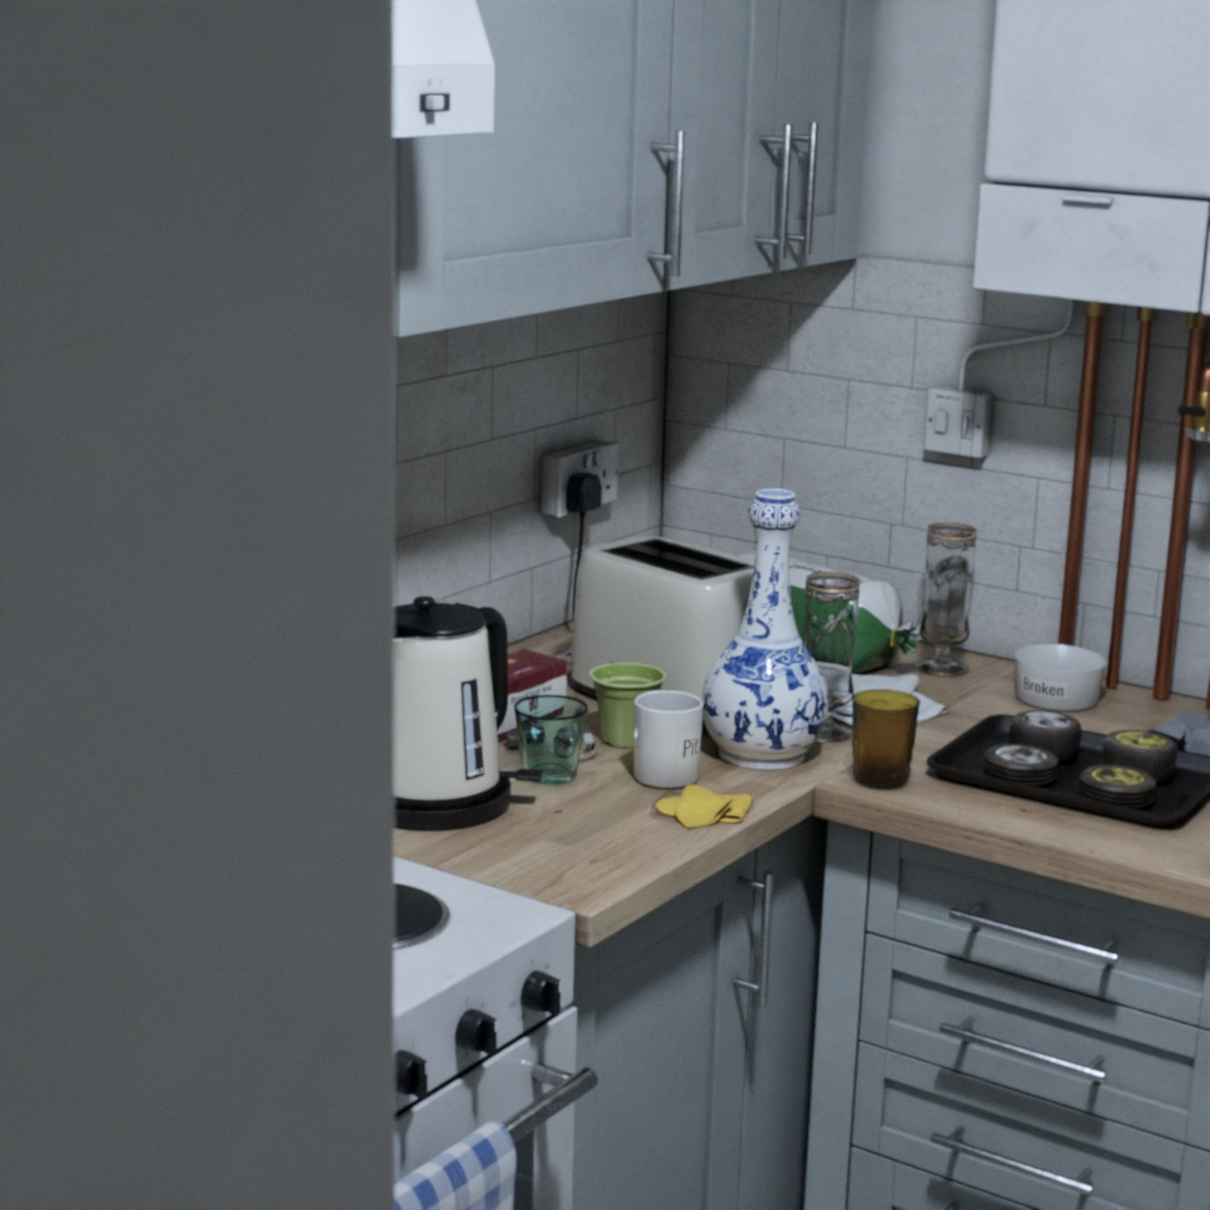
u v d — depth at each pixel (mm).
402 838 2294
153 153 241
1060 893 2376
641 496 3209
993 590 2976
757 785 2480
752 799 2422
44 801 245
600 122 2403
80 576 243
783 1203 2718
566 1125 2165
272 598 272
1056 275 2520
